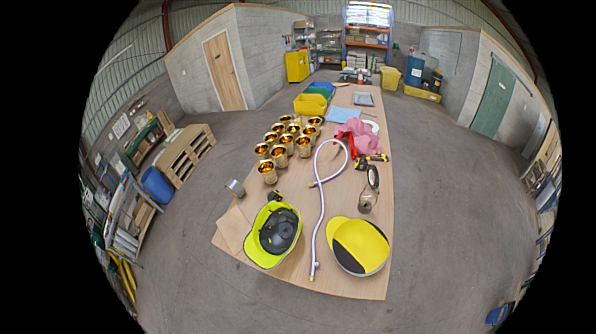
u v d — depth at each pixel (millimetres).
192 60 2352
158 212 1391
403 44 4640
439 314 561
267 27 2556
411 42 4412
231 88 2921
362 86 1644
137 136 1883
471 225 1113
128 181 780
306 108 1133
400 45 4732
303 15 3902
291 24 3450
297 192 697
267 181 703
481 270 671
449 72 2632
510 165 1579
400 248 1165
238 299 858
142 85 1849
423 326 533
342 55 5512
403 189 1616
